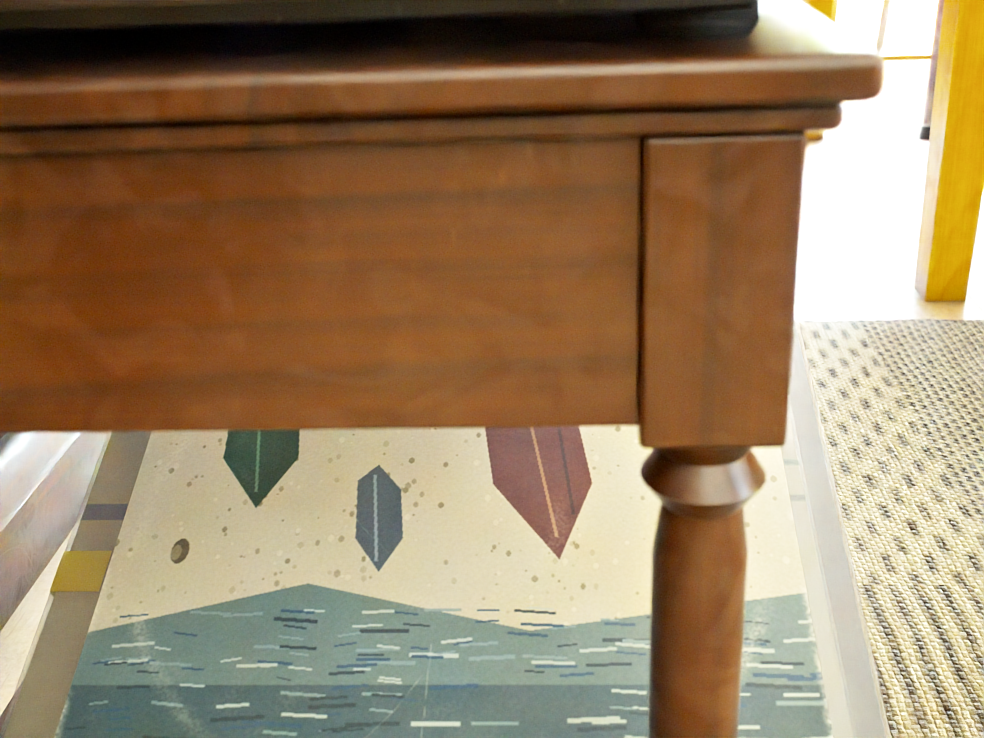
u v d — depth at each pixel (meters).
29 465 0.985
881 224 1.747
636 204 0.300
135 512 0.568
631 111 0.285
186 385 0.327
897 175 1.985
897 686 0.804
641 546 0.535
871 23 3.102
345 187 0.302
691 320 0.308
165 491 0.576
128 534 0.559
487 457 0.579
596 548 0.536
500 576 0.529
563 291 0.310
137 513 0.567
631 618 0.509
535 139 0.294
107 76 0.283
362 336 0.318
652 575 0.363
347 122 0.289
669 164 0.292
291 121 0.290
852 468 1.078
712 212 0.296
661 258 0.302
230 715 0.488
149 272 0.314
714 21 0.291
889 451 1.104
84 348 0.324
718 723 0.371
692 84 0.274
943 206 1.408
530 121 0.286
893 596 0.897
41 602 0.945
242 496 0.571
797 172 0.291
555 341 0.316
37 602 0.946
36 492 0.982
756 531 0.537
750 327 0.308
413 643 0.507
